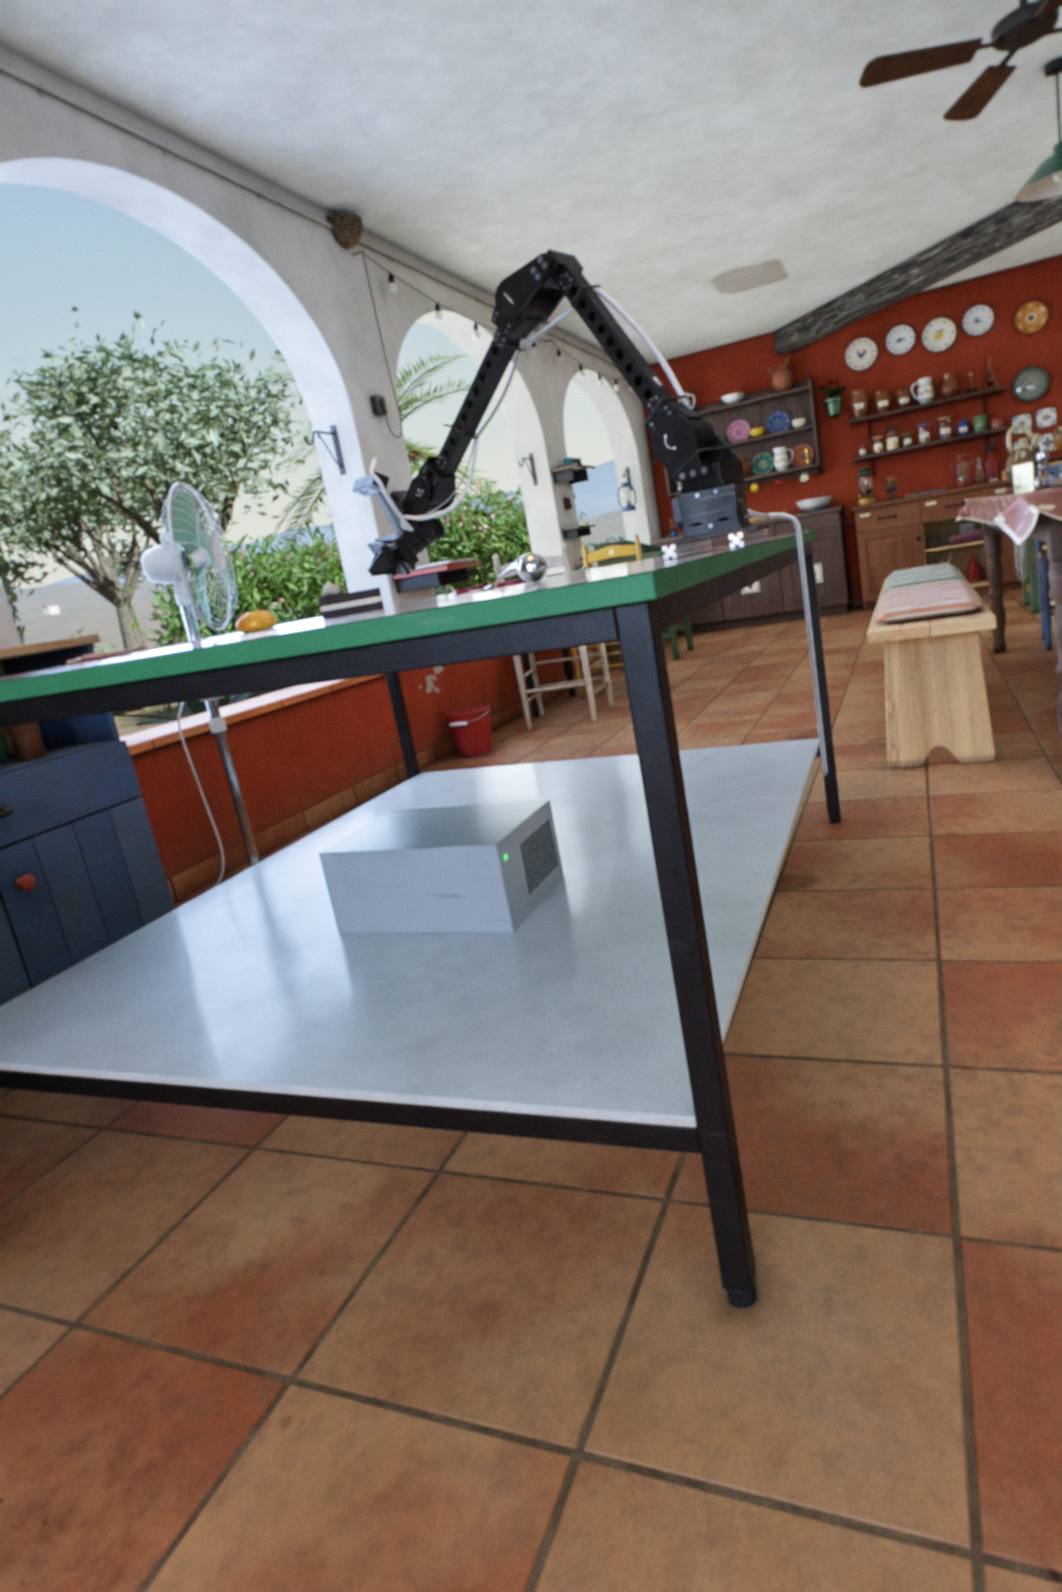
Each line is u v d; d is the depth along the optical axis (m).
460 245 4.293
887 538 7.061
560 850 1.764
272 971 1.414
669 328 6.626
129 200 2.881
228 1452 0.850
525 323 1.475
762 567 1.372
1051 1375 0.783
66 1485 0.846
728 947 1.215
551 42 2.776
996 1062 1.227
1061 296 6.567
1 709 1.059
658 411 1.349
